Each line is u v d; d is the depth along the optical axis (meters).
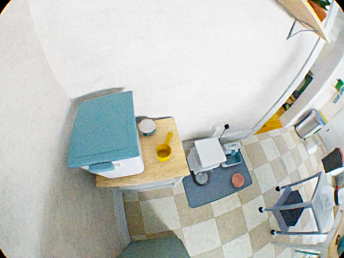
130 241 0.688
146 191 0.947
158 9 0.236
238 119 0.917
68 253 0.157
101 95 0.458
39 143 0.222
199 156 0.787
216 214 0.865
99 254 0.301
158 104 0.596
